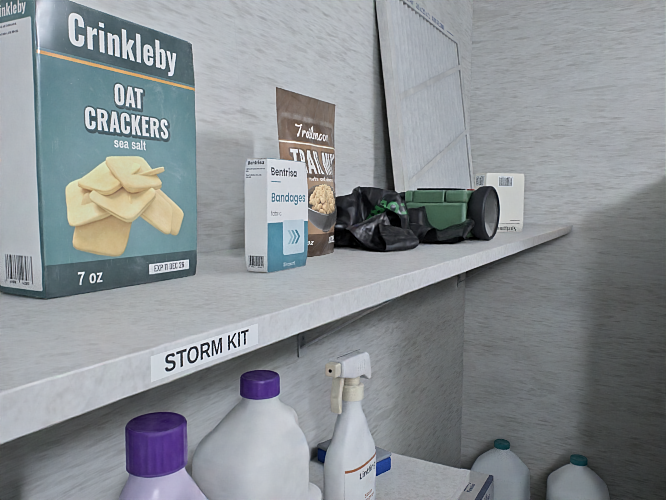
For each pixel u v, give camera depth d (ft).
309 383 3.225
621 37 5.021
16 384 0.695
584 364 5.358
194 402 2.407
